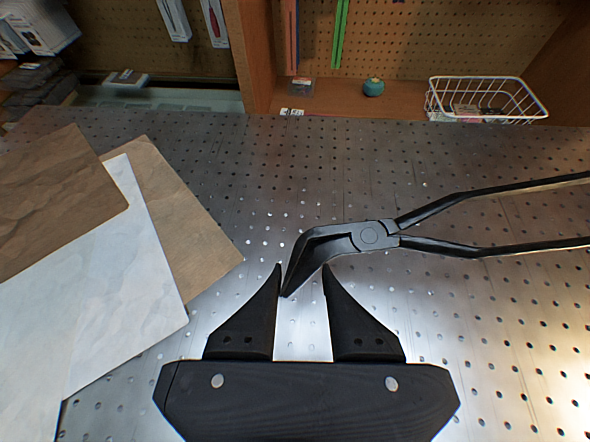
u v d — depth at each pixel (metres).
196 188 0.407
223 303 0.310
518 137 0.452
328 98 0.816
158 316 0.300
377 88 0.778
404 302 0.306
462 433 0.241
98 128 0.493
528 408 0.249
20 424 0.249
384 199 0.387
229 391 0.109
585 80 0.609
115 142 0.470
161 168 0.430
